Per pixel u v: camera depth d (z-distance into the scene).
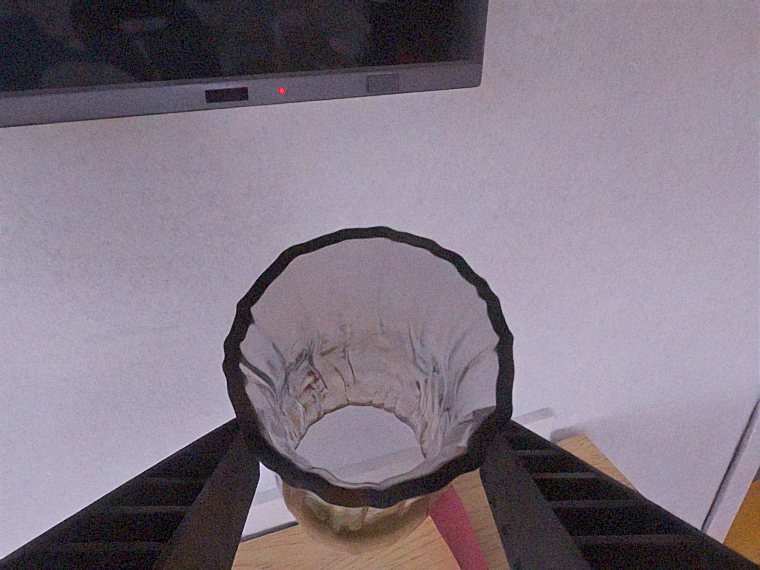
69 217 0.400
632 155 0.561
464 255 0.544
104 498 0.101
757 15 0.535
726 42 0.537
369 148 0.457
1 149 0.366
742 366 0.829
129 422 0.498
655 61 0.518
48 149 0.375
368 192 0.476
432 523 0.611
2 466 0.473
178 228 0.432
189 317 0.471
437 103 0.460
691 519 1.017
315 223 0.471
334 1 0.337
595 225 0.588
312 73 0.353
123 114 0.324
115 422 0.492
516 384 0.663
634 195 0.588
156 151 0.400
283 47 0.339
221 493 0.111
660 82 0.531
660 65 0.522
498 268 0.568
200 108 0.338
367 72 0.364
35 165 0.377
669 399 0.800
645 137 0.556
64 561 0.085
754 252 0.709
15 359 0.434
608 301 0.652
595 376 0.711
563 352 0.667
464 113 0.473
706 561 0.086
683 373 0.781
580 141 0.530
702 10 0.510
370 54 0.359
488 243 0.548
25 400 0.453
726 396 0.854
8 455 0.470
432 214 0.509
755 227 0.686
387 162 0.469
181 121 0.397
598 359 0.697
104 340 0.453
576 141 0.528
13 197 0.381
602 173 0.558
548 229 0.567
